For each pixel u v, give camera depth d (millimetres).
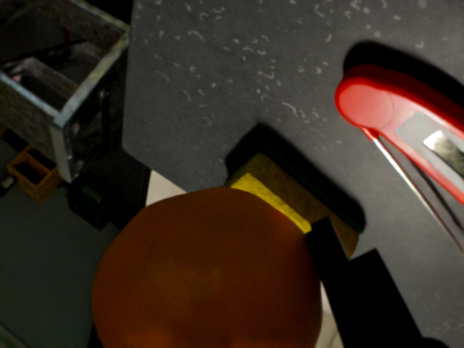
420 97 155
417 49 156
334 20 167
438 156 169
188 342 70
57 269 2518
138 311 73
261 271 77
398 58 164
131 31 234
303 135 226
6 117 852
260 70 208
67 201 2628
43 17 1735
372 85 162
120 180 2527
